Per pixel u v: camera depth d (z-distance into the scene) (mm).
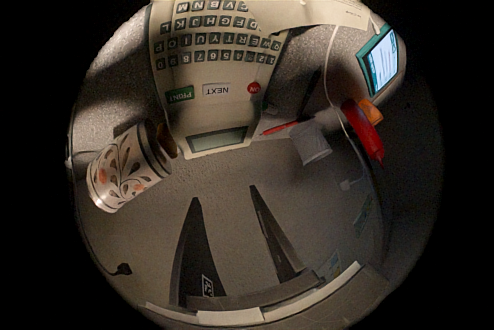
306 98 172
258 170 277
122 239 85
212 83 75
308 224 260
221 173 241
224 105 100
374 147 182
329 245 250
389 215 673
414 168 436
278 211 249
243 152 283
